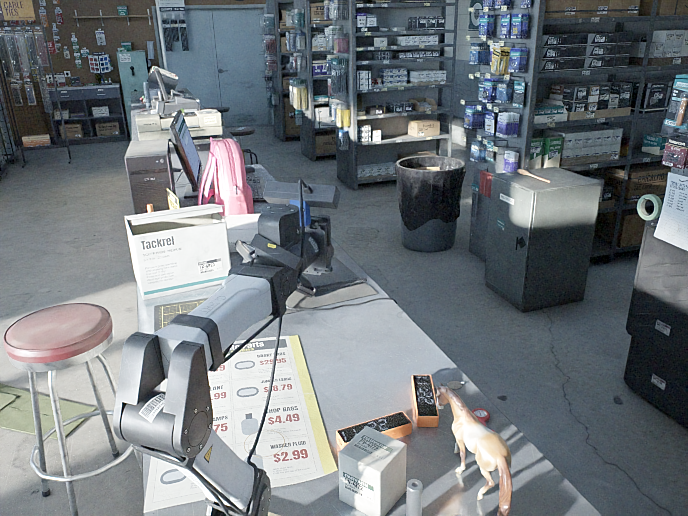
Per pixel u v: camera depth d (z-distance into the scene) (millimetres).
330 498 998
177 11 9551
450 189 4492
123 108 9877
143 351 623
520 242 3567
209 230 1759
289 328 1560
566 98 3889
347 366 1380
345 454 948
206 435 648
